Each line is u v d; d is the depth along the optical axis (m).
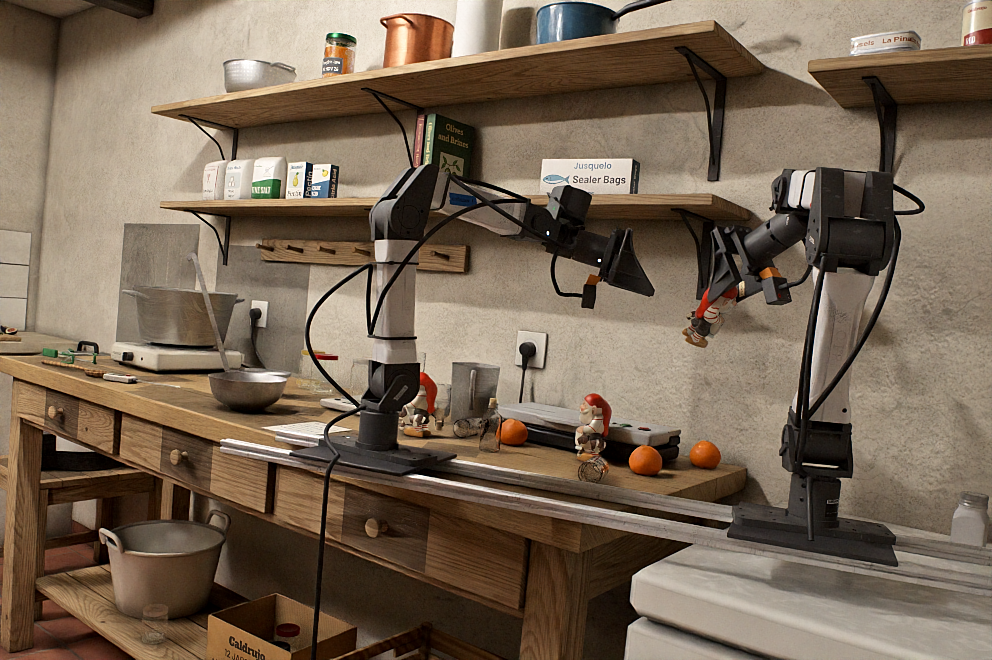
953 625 0.869
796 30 1.557
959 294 1.373
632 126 1.775
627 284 1.376
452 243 2.086
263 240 2.543
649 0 1.586
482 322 2.019
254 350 2.543
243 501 1.562
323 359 2.078
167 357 2.200
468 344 2.044
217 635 1.915
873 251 0.954
